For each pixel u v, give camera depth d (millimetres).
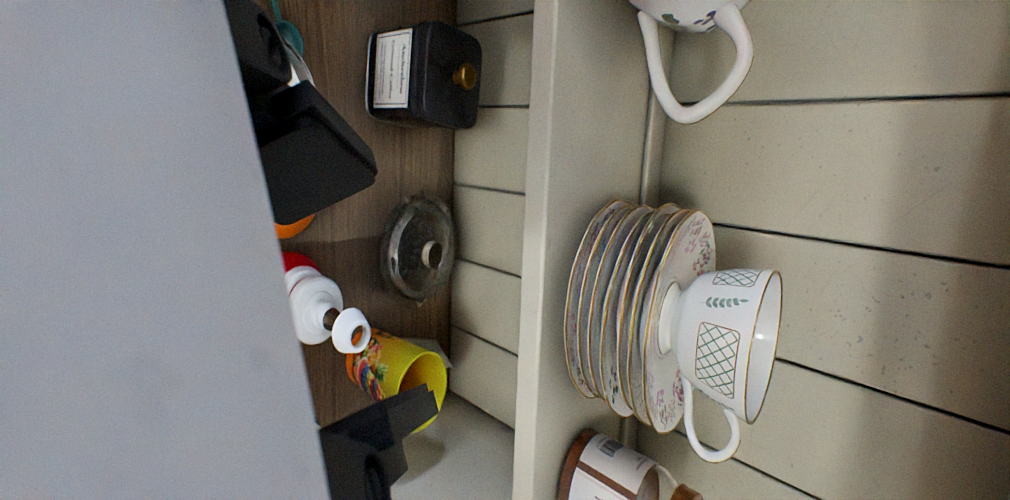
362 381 589
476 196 687
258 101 90
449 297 747
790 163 412
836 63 386
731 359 298
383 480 83
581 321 350
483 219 681
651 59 348
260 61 83
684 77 467
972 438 354
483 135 666
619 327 324
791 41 405
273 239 55
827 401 410
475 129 676
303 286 456
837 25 383
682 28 335
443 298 738
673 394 378
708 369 312
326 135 102
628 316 350
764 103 434
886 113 368
